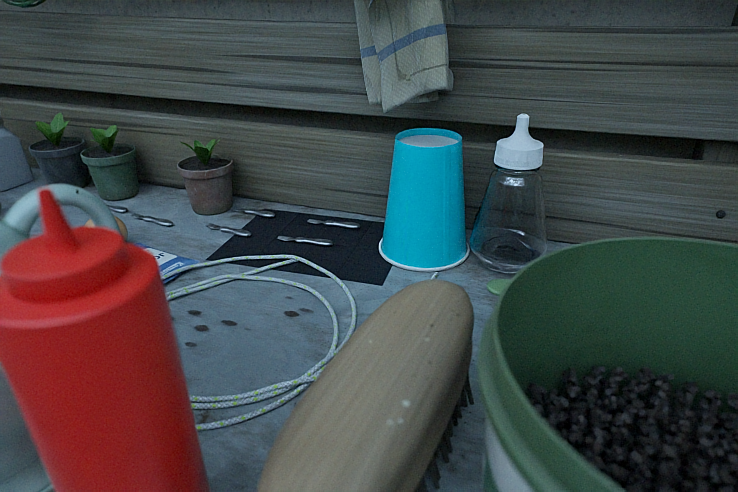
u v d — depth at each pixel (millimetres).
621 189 495
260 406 347
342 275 488
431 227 478
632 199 495
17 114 721
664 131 462
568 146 576
